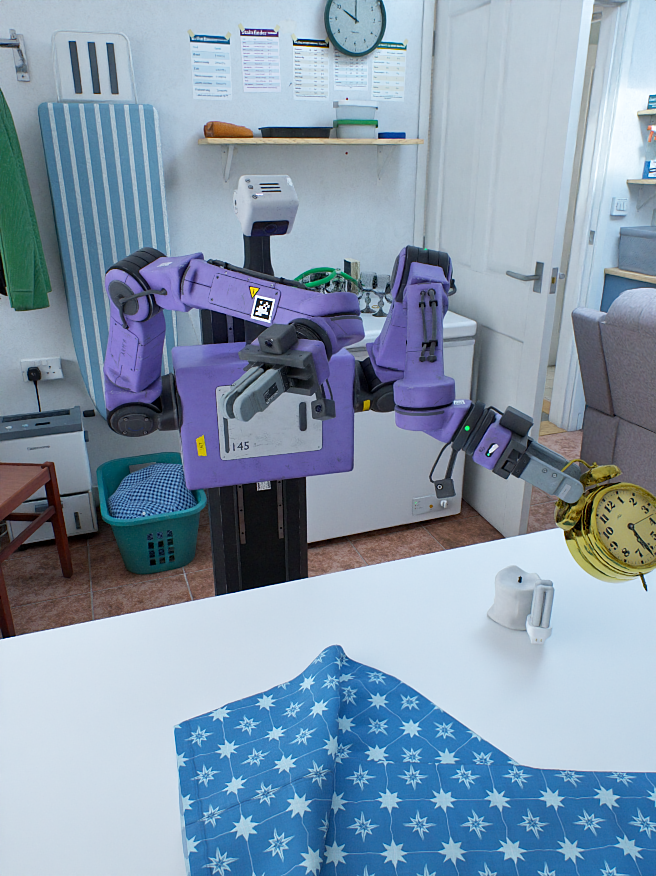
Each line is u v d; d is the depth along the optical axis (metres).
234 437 1.269
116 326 1.085
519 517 2.570
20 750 0.821
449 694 0.904
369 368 1.343
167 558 2.465
